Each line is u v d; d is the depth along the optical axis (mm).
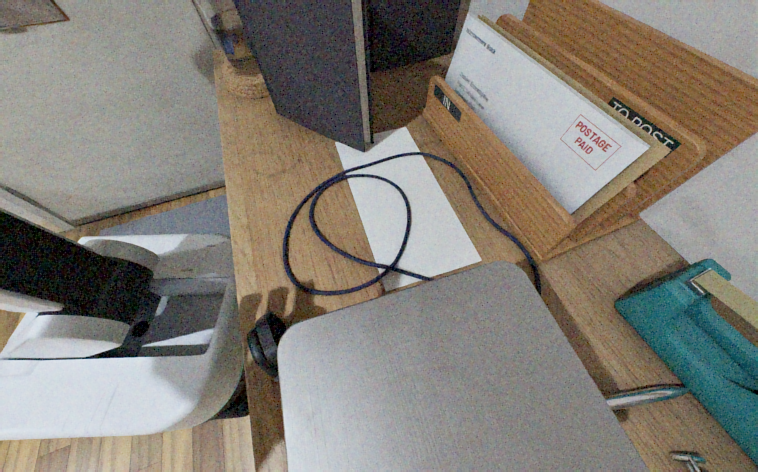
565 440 100
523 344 118
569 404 106
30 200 1118
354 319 124
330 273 256
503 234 279
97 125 1000
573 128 209
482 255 266
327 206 298
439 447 99
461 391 109
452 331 121
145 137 1094
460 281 133
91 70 873
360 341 119
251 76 393
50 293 436
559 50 252
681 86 211
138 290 567
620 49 239
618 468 96
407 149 343
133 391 617
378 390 109
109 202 1263
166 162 1209
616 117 189
